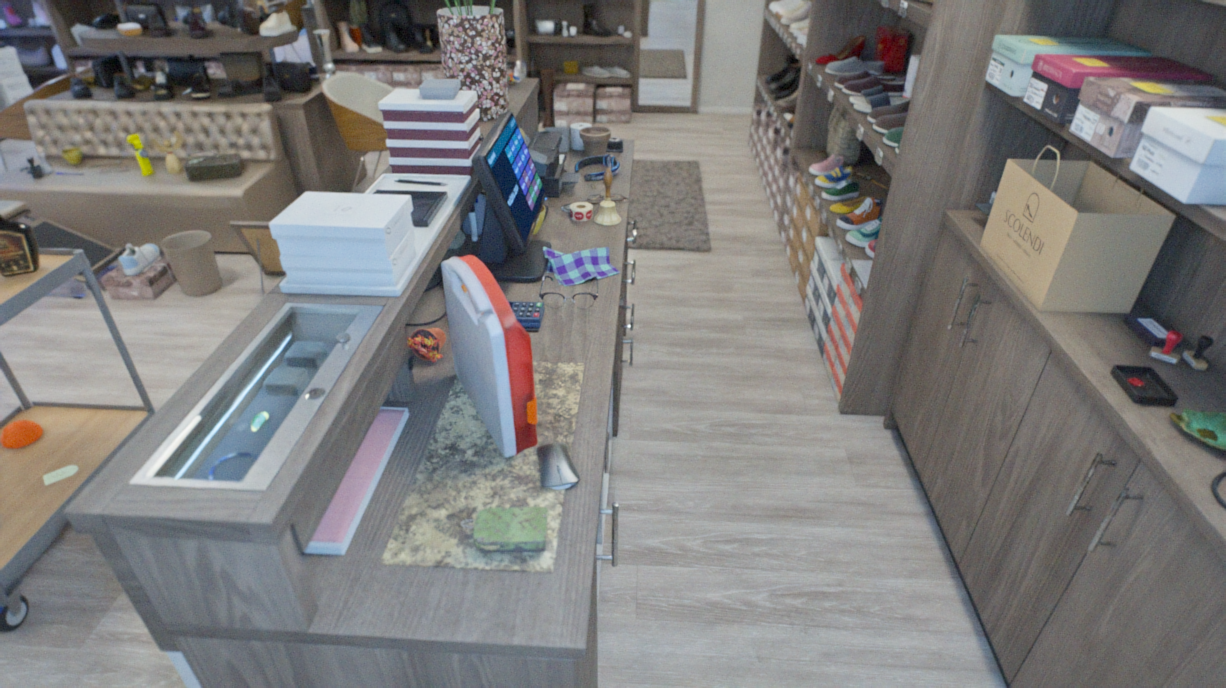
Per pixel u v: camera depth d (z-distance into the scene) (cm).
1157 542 125.4
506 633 94.8
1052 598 156.6
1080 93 148.9
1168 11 166.4
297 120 402.9
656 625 197.8
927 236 233.0
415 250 138.2
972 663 188.6
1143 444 128.1
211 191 364.9
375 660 97.5
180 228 378.2
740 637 194.9
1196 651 115.6
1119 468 136.3
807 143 382.7
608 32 580.0
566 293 172.6
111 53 582.3
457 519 111.3
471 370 127.4
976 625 198.4
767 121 484.7
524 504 114.1
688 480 245.8
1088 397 146.7
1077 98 155.4
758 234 416.5
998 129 204.7
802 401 283.5
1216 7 152.0
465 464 121.7
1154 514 126.5
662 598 205.3
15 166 506.2
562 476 116.9
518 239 162.3
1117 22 184.9
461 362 133.9
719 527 228.0
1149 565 127.2
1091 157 194.3
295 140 409.6
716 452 257.9
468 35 203.4
